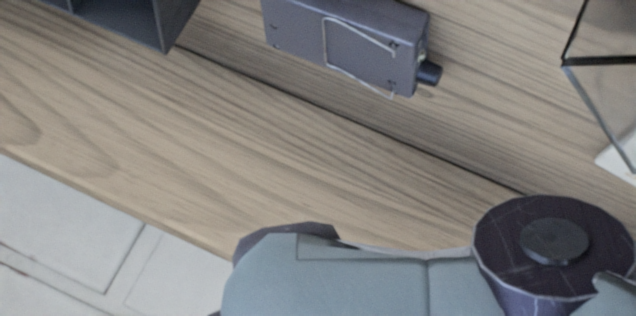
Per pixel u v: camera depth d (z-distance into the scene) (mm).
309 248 93
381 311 90
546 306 87
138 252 755
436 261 91
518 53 581
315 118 729
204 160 714
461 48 601
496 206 97
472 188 709
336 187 707
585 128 612
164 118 726
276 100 734
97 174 708
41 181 774
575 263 90
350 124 727
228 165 712
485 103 637
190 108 730
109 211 764
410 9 583
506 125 649
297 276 91
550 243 92
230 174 710
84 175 707
